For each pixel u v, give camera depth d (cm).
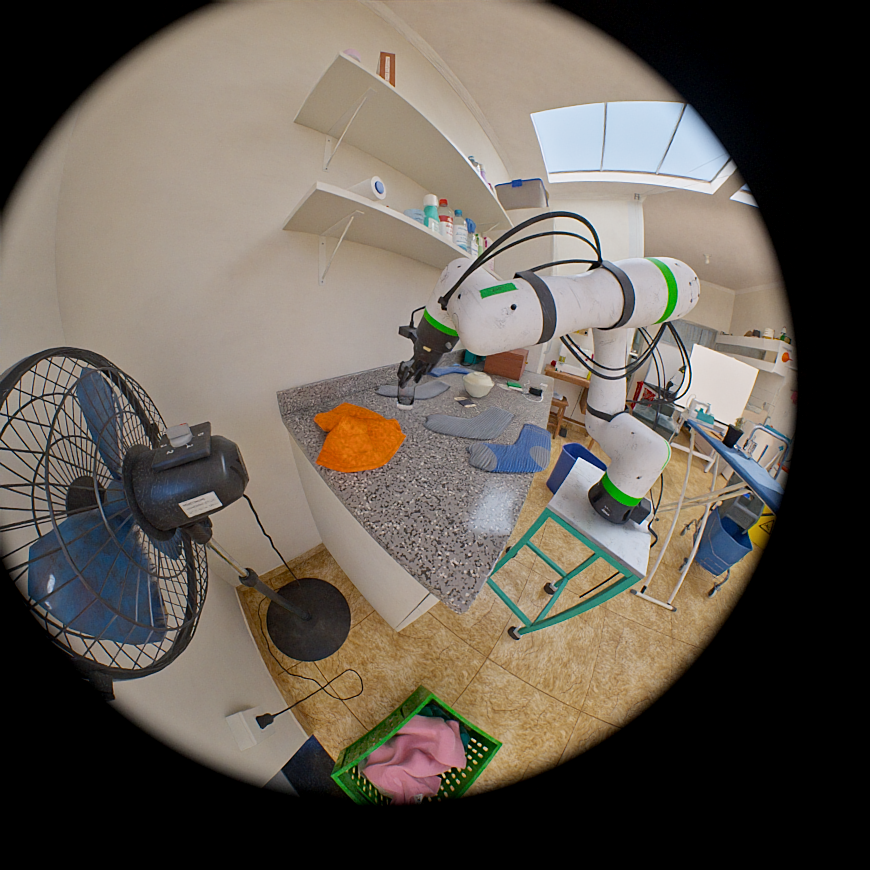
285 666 30.5
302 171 35.1
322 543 85.0
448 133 58.9
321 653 38.0
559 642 27.7
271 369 50.1
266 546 62.4
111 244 14.1
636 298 14.0
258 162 27.4
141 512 11.4
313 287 51.0
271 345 48.2
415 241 51.9
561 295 18.5
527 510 103.5
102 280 15.3
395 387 72.4
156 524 12.5
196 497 16.3
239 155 23.7
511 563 72.9
